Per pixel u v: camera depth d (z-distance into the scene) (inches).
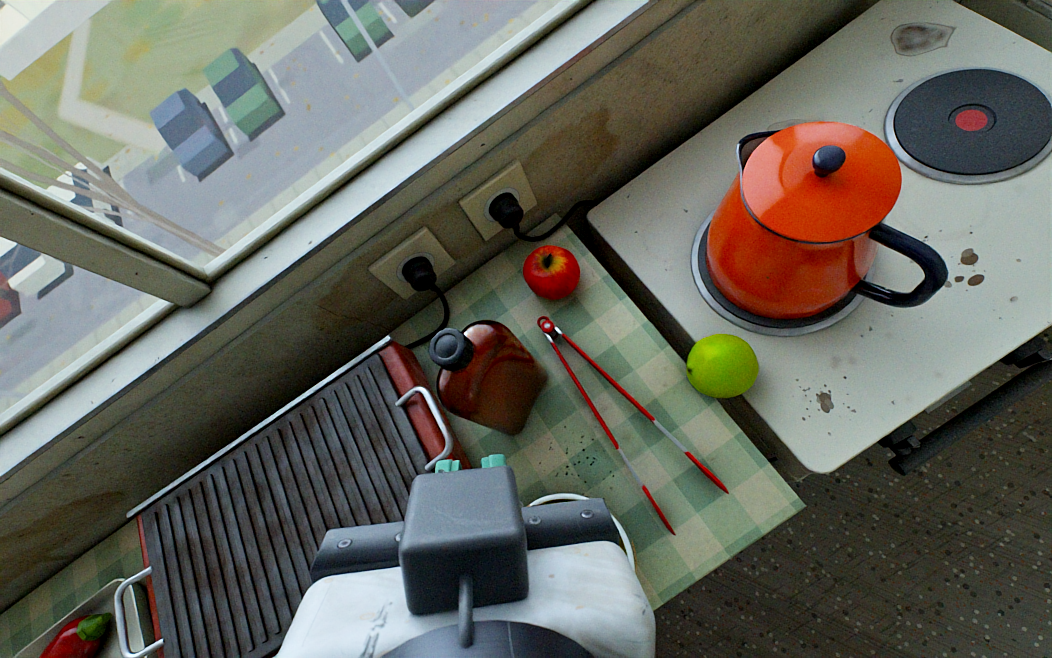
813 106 22.94
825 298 17.83
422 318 24.60
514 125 19.41
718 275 19.82
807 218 15.21
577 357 21.72
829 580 43.85
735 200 17.36
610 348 21.45
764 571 45.38
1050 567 40.28
